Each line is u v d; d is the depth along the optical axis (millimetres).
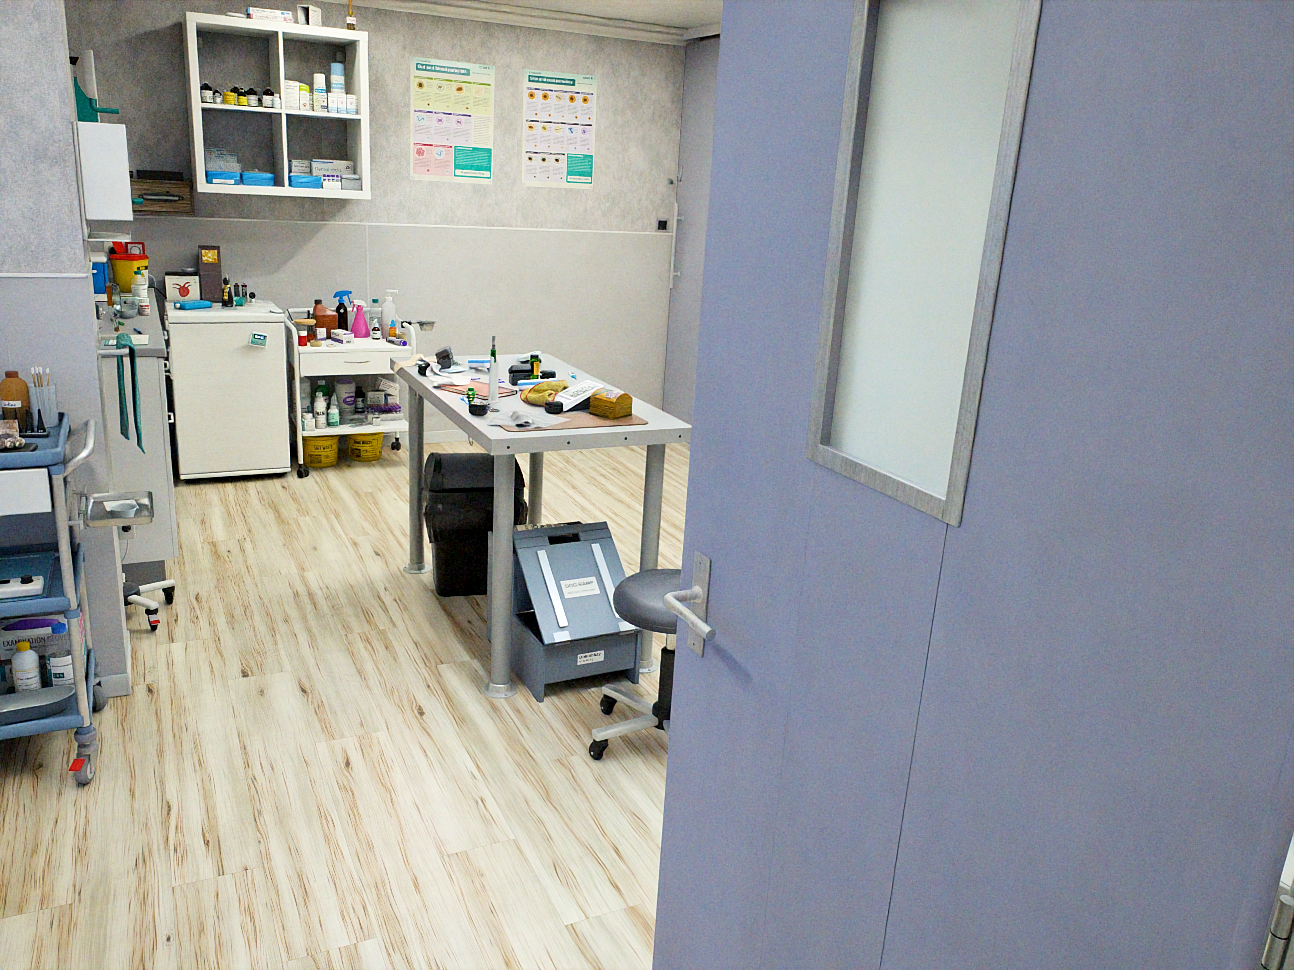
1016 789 937
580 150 5896
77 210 2665
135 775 2680
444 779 2745
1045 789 906
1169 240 757
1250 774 732
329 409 5266
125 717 2947
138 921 2178
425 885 2339
